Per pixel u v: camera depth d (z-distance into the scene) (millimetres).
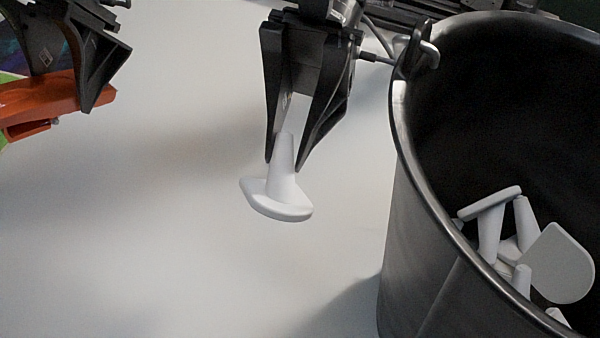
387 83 724
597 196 426
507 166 466
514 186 438
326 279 492
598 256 430
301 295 477
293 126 640
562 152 435
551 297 407
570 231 458
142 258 485
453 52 357
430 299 288
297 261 503
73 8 366
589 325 422
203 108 647
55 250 478
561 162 441
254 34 779
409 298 323
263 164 589
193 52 730
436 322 292
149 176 559
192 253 496
